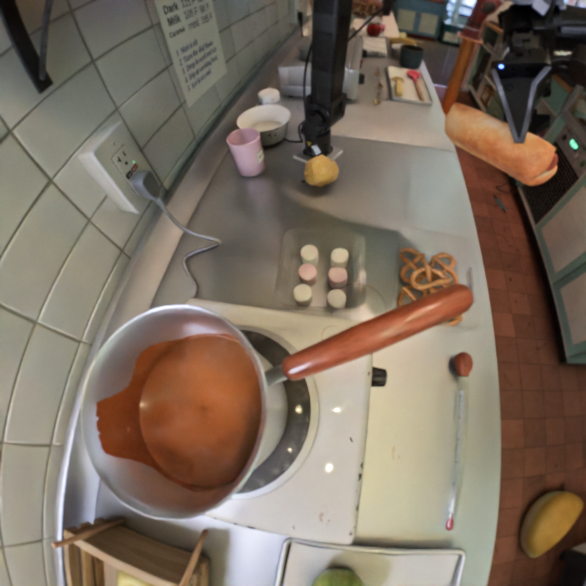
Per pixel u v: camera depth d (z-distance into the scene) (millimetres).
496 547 809
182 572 192
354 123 653
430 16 3428
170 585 165
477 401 340
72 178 244
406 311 168
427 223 489
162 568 187
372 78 811
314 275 397
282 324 324
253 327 318
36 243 210
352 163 570
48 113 182
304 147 583
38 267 217
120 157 283
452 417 331
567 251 1187
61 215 239
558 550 735
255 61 679
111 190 298
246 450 191
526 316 1347
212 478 179
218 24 442
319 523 222
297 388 274
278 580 220
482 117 239
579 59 155
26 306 204
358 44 745
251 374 220
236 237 470
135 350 189
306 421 259
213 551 246
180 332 214
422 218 495
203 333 227
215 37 446
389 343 165
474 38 1595
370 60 911
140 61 289
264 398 152
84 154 241
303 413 263
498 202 1761
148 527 251
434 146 613
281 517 225
